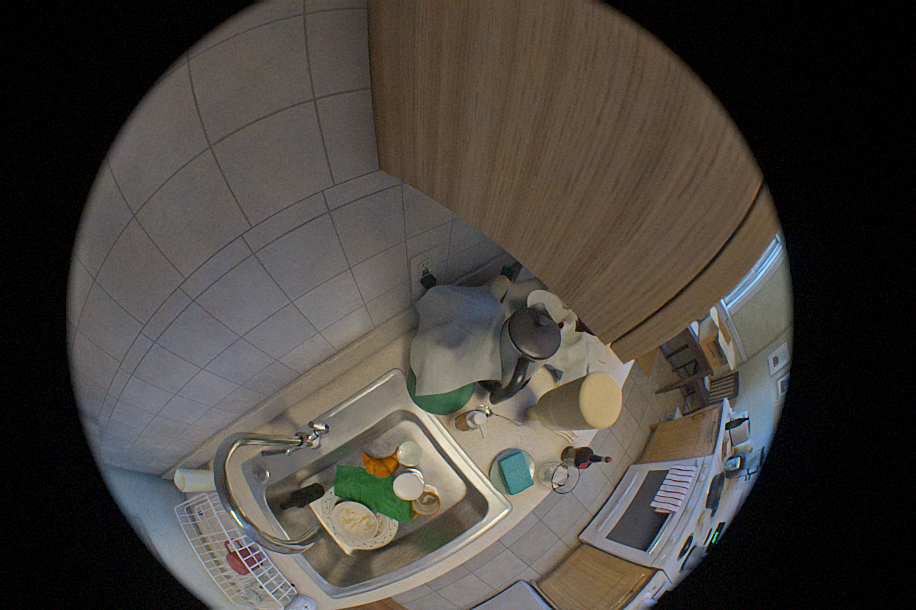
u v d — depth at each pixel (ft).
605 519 2.294
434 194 0.576
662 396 4.213
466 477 1.396
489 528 1.140
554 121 0.203
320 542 1.196
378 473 1.740
